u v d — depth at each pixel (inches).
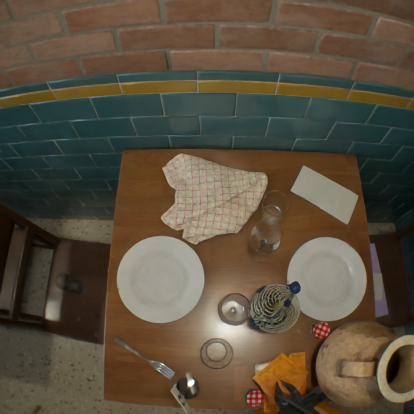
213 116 36.56
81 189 55.11
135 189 40.44
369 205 59.98
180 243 37.09
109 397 31.20
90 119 36.66
